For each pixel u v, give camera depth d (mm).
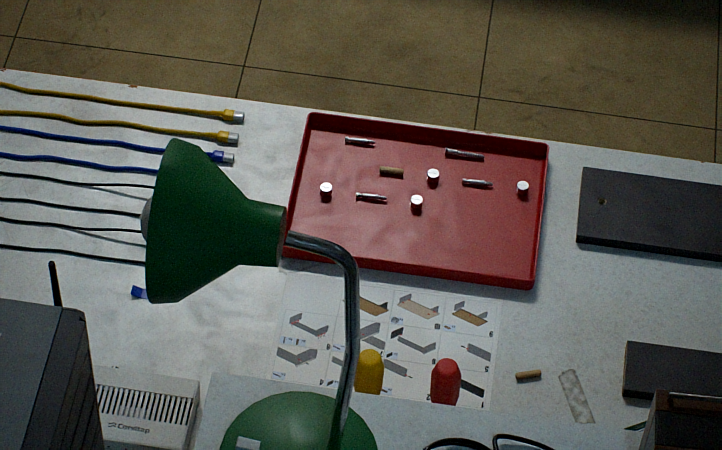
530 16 3659
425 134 2384
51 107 2402
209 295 2228
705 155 3454
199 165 1449
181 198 1422
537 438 1769
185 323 2201
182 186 1425
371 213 2310
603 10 3678
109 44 3571
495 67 3571
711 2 3705
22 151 2355
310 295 2233
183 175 1430
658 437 1621
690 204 2323
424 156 2370
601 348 2201
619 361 2191
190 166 1439
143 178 2335
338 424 1663
